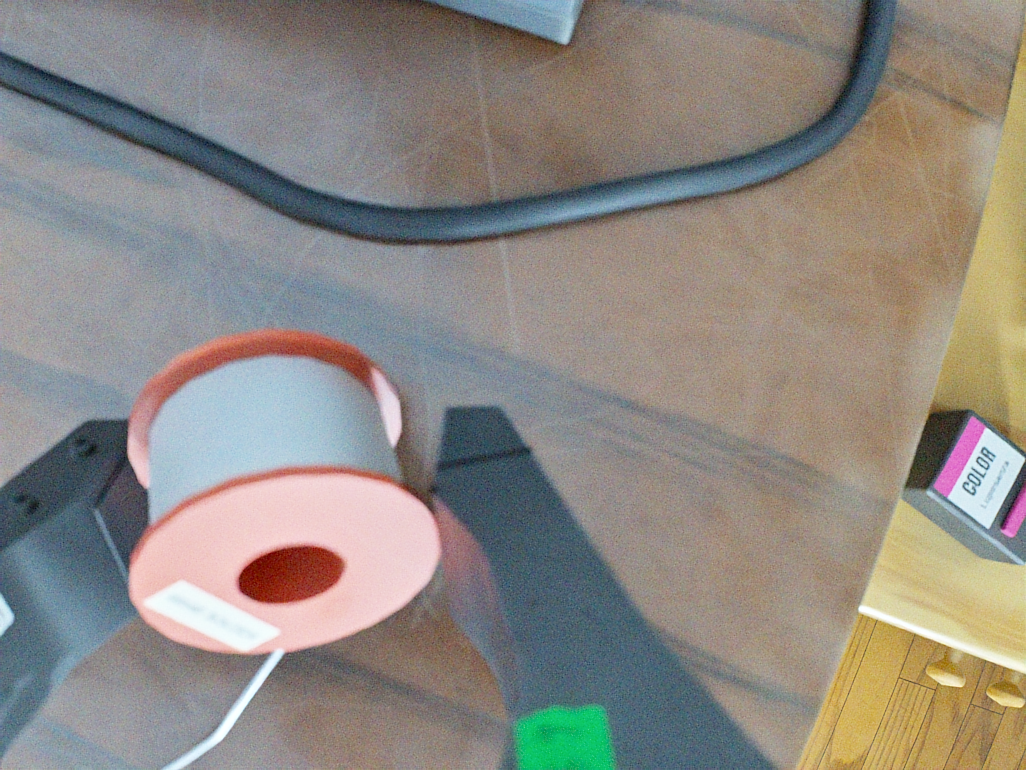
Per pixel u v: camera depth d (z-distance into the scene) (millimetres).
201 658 140
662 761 70
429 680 142
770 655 145
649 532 146
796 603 146
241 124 149
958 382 276
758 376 150
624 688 77
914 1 159
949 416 258
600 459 147
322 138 150
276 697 140
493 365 148
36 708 104
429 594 143
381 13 153
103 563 112
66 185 147
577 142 152
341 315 147
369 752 140
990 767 878
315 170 149
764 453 149
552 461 147
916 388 151
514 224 145
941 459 247
